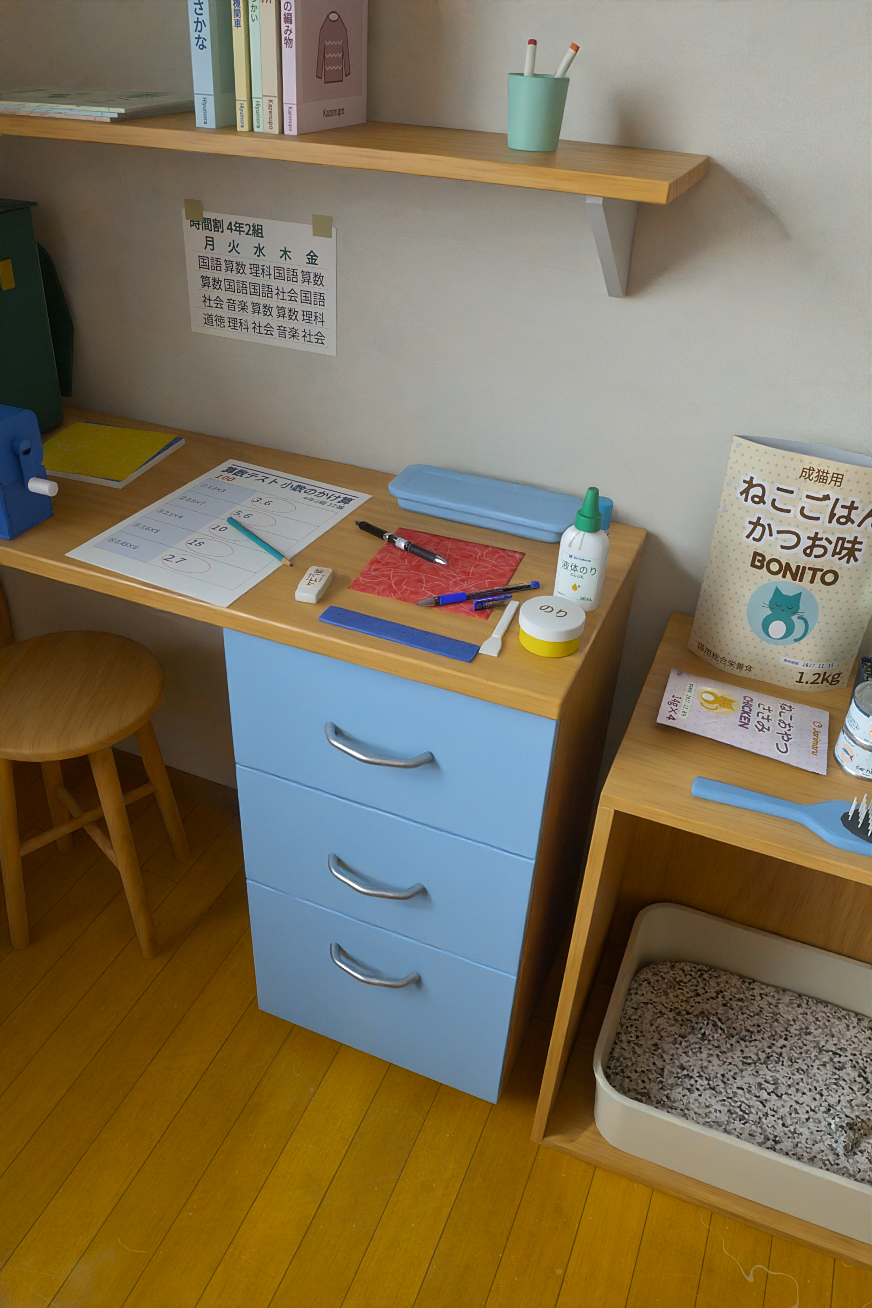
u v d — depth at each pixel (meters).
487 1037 1.182
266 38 0.849
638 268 1.002
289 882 1.172
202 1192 1.182
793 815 0.880
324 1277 1.108
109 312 1.283
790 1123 1.213
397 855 1.070
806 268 0.941
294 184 1.095
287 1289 1.095
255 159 1.097
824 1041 1.314
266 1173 1.206
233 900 1.569
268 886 1.198
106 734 1.235
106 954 1.468
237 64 0.871
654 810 0.892
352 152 0.843
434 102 0.992
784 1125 1.210
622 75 0.915
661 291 1.005
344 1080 1.318
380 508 1.150
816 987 1.372
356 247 1.107
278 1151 1.230
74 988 1.415
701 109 0.904
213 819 1.718
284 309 1.181
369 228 1.089
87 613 1.612
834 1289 1.116
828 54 0.843
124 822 1.338
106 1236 1.131
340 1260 1.124
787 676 1.049
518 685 0.870
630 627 1.229
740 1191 1.179
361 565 1.035
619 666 1.251
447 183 1.031
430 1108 1.290
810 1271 1.133
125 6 1.060
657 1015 1.339
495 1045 1.185
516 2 0.916
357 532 1.097
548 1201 1.193
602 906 1.124
